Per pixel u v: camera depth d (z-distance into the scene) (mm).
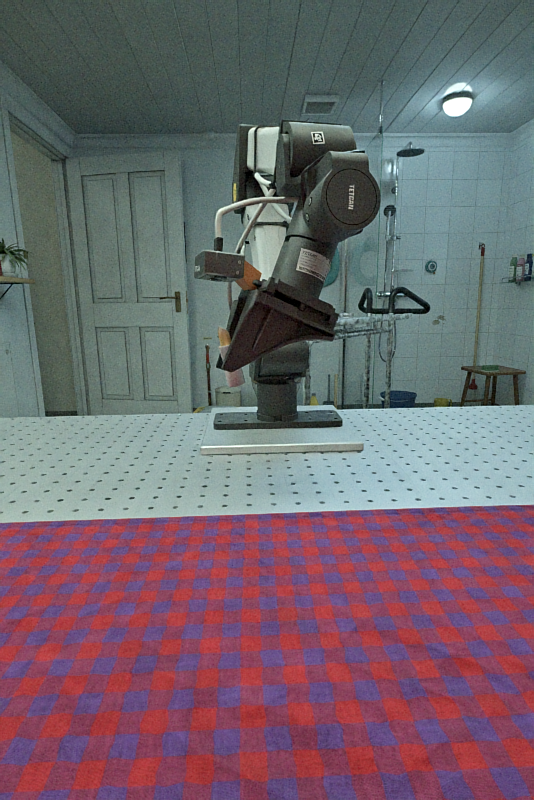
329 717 225
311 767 201
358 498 472
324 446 614
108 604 311
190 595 319
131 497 483
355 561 357
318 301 462
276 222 681
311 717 225
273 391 678
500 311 3724
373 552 370
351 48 2232
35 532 410
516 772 198
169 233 3259
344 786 193
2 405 2300
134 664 259
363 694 237
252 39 2142
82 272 3436
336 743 212
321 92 2703
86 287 3457
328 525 415
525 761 202
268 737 215
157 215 3252
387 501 464
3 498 485
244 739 214
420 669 253
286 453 613
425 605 305
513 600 309
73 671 255
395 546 378
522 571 341
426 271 3673
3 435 715
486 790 191
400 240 3618
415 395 3539
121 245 3353
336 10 1936
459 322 3778
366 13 1959
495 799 187
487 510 439
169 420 790
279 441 624
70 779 197
